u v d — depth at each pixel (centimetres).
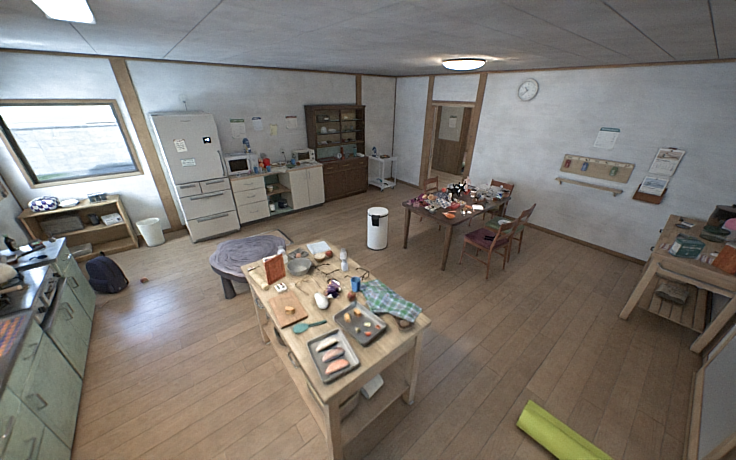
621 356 241.7
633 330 269.0
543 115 416.6
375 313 169.8
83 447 174.5
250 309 287.4
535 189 455.4
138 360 231.2
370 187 668.5
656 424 191.7
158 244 402.4
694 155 311.4
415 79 582.3
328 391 125.5
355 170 590.9
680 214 332.9
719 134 293.7
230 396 205.0
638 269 364.9
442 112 763.9
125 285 312.5
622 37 188.7
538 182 448.7
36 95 307.7
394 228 465.9
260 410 196.3
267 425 187.5
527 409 184.7
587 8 128.4
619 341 256.6
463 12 137.6
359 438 181.3
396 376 197.4
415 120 613.4
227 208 415.1
